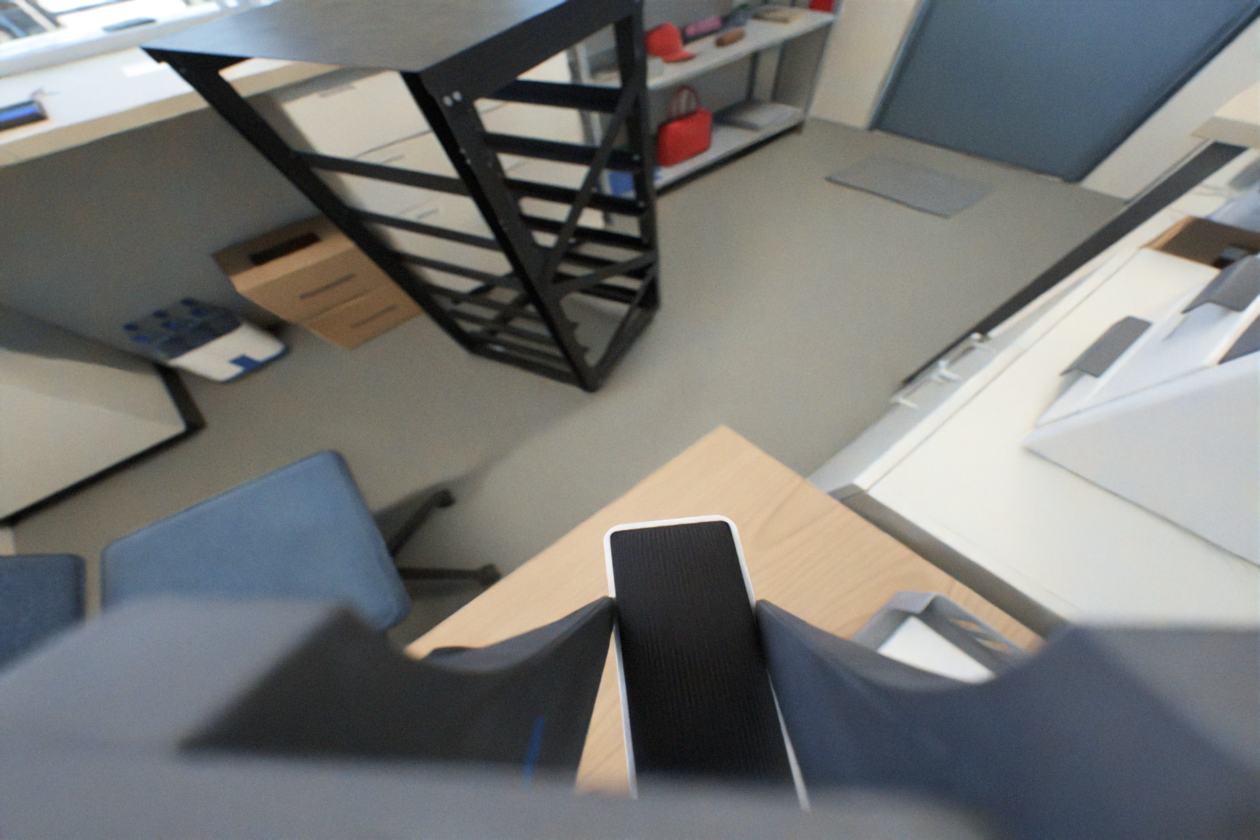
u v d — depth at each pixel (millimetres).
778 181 2004
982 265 1584
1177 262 613
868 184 1925
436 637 386
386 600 657
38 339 1166
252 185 1308
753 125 2040
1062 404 457
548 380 1418
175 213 1250
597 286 1449
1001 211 1758
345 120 970
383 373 1488
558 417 1330
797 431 1243
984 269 1571
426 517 1173
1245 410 294
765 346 1435
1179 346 374
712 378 1375
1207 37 1345
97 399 1138
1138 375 381
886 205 1837
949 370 959
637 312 1571
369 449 1312
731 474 456
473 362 1487
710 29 1718
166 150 1141
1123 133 1614
